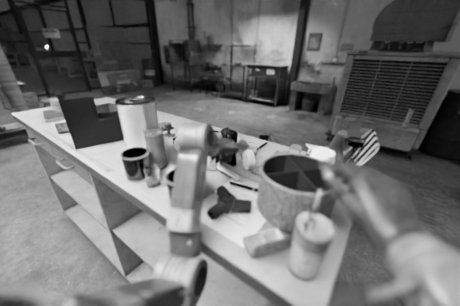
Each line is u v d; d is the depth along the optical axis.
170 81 7.647
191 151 0.448
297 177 0.522
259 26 5.066
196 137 0.442
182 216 0.419
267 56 5.218
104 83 6.292
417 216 0.264
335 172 0.335
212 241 0.483
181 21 6.374
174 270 0.411
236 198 0.562
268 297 0.405
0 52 2.113
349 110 3.052
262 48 5.219
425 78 2.468
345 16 4.037
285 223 0.474
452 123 2.644
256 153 0.828
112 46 6.418
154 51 7.348
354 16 3.969
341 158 0.661
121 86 6.169
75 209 1.726
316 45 4.497
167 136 1.023
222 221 0.538
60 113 1.271
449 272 0.191
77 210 1.716
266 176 0.478
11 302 0.181
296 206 0.443
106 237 1.481
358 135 2.940
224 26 5.603
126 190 0.648
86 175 0.943
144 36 7.580
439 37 2.391
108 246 1.416
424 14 2.394
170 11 6.481
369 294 0.189
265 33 5.043
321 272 0.421
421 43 2.336
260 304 0.770
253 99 5.276
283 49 4.935
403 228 0.238
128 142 0.747
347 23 4.068
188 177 0.433
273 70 4.701
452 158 2.765
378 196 0.268
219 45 5.746
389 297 0.194
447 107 2.672
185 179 0.434
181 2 6.124
